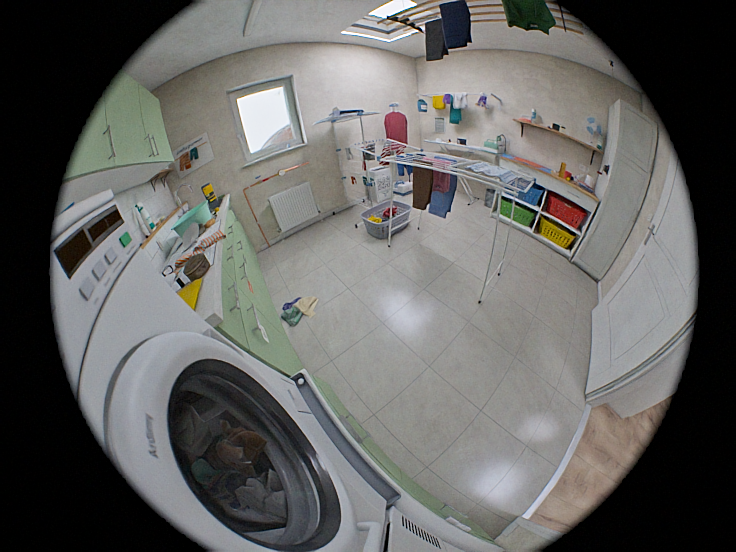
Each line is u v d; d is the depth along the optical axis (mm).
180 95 478
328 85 1465
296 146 1740
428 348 1103
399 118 2146
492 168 889
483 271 1516
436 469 549
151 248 518
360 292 1510
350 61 1342
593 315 860
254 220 1922
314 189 2251
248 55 660
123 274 84
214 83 670
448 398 849
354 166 2429
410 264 1685
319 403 573
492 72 1122
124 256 88
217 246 591
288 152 1749
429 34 471
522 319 1107
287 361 774
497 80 1171
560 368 741
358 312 1370
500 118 1572
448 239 1906
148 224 541
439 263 1654
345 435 472
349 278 1638
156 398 54
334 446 429
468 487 412
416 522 188
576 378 626
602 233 886
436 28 404
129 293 90
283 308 1449
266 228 2086
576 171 1115
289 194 1980
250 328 586
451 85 1711
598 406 361
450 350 1067
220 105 897
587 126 622
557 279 1292
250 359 403
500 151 1707
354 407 878
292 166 1884
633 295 357
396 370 1025
